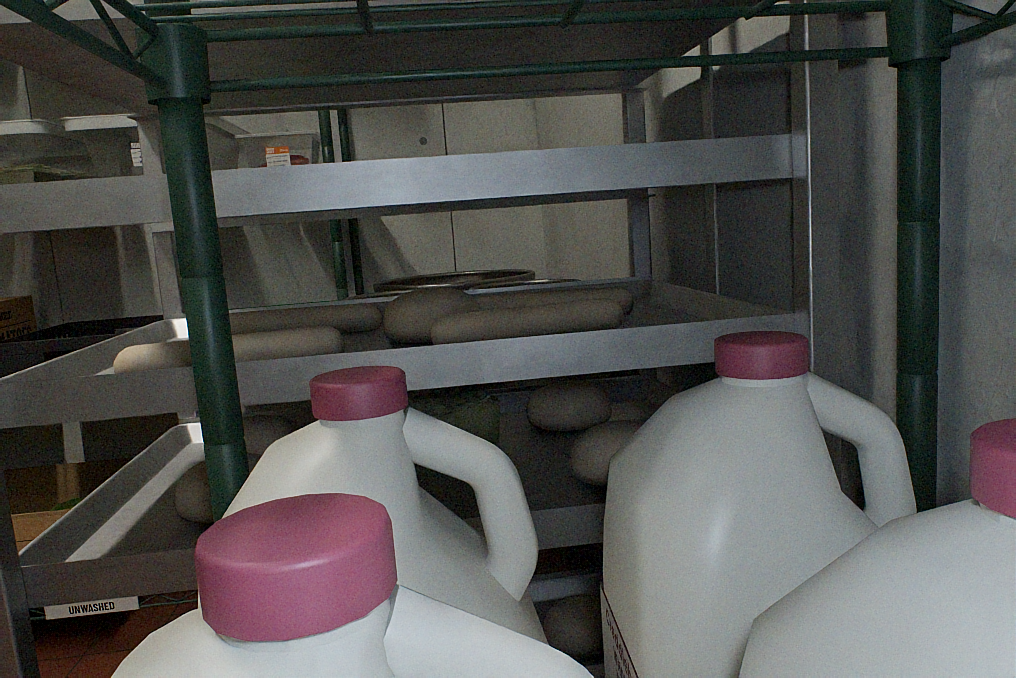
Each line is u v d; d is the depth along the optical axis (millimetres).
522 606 369
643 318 865
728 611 314
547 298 885
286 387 582
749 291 837
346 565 159
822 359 601
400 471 332
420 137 2119
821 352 600
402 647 170
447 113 2118
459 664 172
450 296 792
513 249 2192
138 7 386
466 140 2134
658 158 590
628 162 587
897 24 480
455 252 2175
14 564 568
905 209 499
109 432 2136
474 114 2127
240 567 154
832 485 335
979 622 172
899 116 495
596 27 675
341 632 162
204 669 159
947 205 510
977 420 500
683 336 612
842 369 660
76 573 584
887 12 489
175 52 422
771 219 769
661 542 329
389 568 172
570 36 702
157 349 673
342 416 332
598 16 463
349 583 160
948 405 527
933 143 486
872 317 609
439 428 354
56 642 1853
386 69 789
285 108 964
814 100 571
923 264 497
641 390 1085
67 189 544
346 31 449
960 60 486
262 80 447
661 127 1081
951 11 474
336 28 447
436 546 334
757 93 774
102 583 587
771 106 747
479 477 356
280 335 704
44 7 288
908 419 517
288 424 891
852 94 609
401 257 2159
